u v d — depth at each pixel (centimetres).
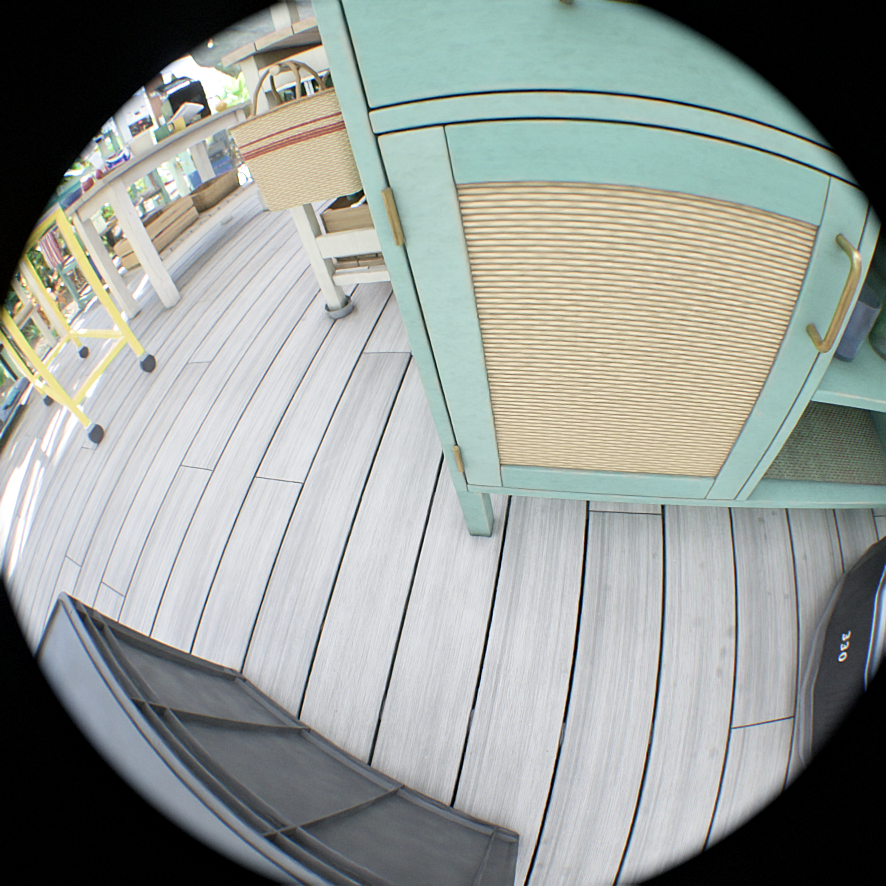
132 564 82.3
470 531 75.2
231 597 74.9
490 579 71.2
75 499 100.3
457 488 63.3
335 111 61.2
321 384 107.4
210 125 148.4
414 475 86.4
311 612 71.6
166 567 80.8
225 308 146.8
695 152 20.4
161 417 113.8
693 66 15.0
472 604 69.0
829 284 23.9
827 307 25.6
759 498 52.0
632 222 27.2
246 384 113.8
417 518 80.5
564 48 16.8
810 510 65.1
